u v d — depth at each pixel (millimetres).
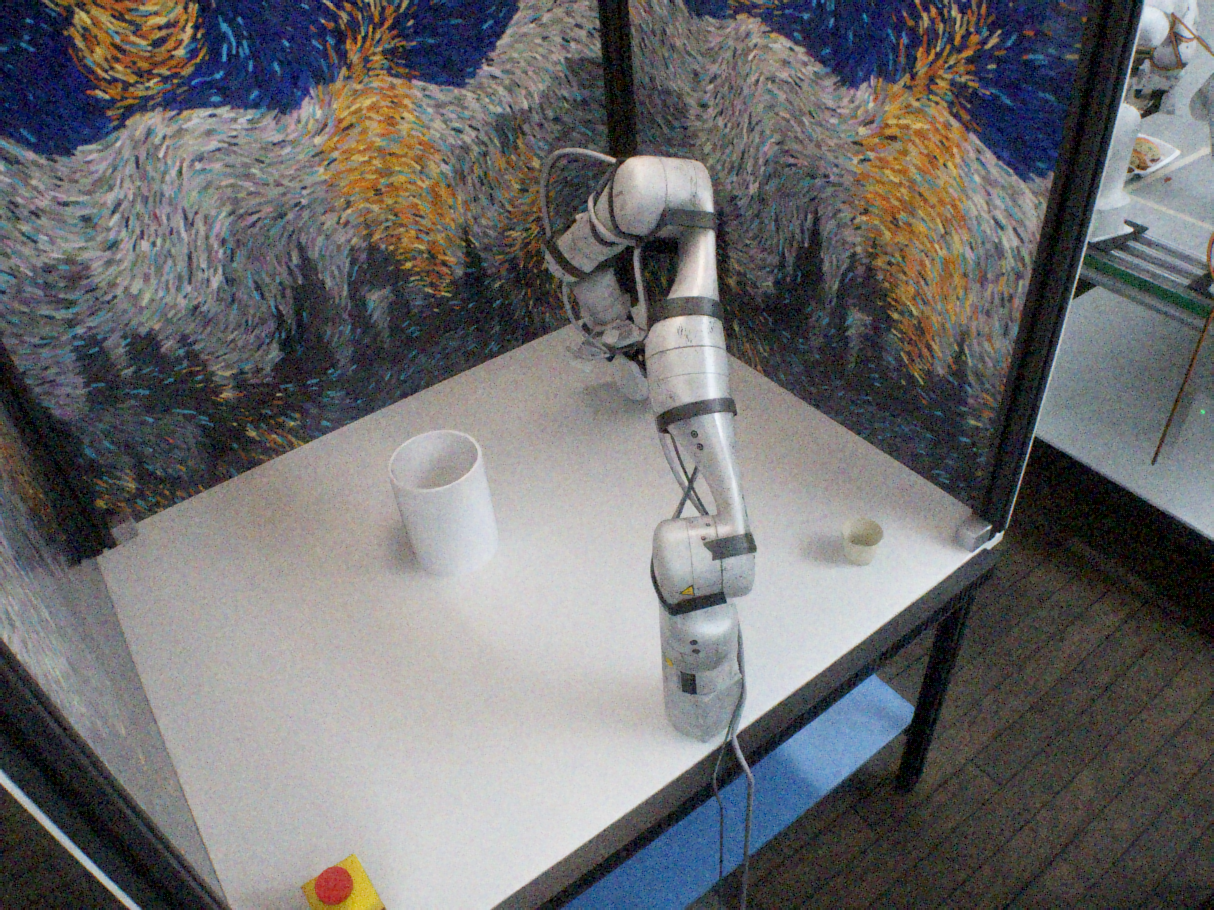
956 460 1391
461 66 1464
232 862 1043
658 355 989
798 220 1446
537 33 1514
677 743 1134
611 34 1560
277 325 1501
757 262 1579
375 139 1440
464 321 1732
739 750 1110
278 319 1497
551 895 998
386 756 1145
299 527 1483
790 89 1331
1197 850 1705
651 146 1681
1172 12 1673
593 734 1152
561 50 1558
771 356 1667
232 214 1361
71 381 1333
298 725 1189
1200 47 2405
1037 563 2315
